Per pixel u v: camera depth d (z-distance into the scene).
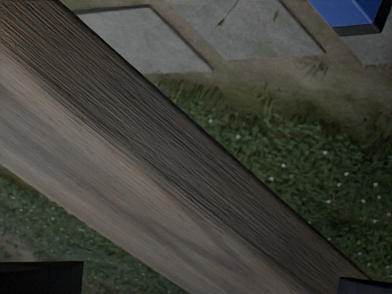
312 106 3.087
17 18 0.280
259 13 2.696
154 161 0.315
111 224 0.386
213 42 2.960
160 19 3.012
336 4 0.357
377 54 2.583
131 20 3.096
